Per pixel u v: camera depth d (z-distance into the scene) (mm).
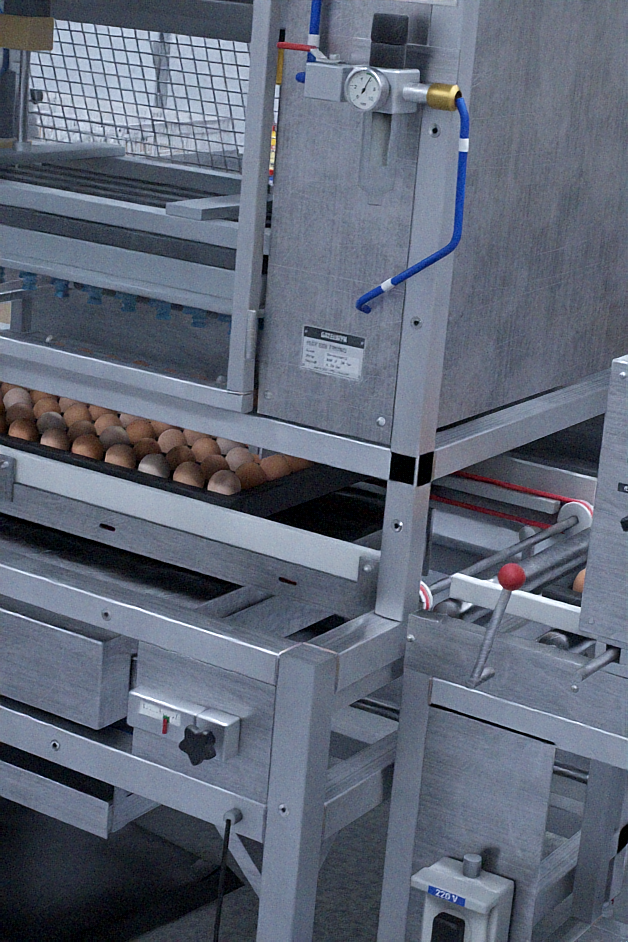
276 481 2583
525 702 2192
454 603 2287
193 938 3226
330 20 2156
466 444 2303
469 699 2234
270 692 2148
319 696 2130
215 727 2163
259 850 3553
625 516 1953
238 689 2173
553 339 2480
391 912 2358
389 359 2200
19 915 3196
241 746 2187
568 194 2422
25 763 2491
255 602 2560
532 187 2330
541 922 3376
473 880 2237
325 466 2675
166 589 2492
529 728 2195
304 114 2200
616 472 1949
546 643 2219
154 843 3487
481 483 2831
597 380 2671
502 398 2388
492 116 2200
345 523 2834
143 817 3645
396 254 2167
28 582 2324
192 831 3605
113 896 3290
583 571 2250
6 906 3216
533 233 2360
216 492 2510
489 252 2270
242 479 2563
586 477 2760
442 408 2255
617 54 2455
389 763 2323
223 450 2723
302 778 2146
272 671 2140
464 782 2260
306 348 2260
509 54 2202
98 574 2527
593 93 2419
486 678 2190
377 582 2339
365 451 2243
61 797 2360
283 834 2177
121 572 2542
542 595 2244
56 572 2333
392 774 2332
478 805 2255
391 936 2365
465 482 2842
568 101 2362
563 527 2709
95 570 2542
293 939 2206
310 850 2193
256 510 2530
